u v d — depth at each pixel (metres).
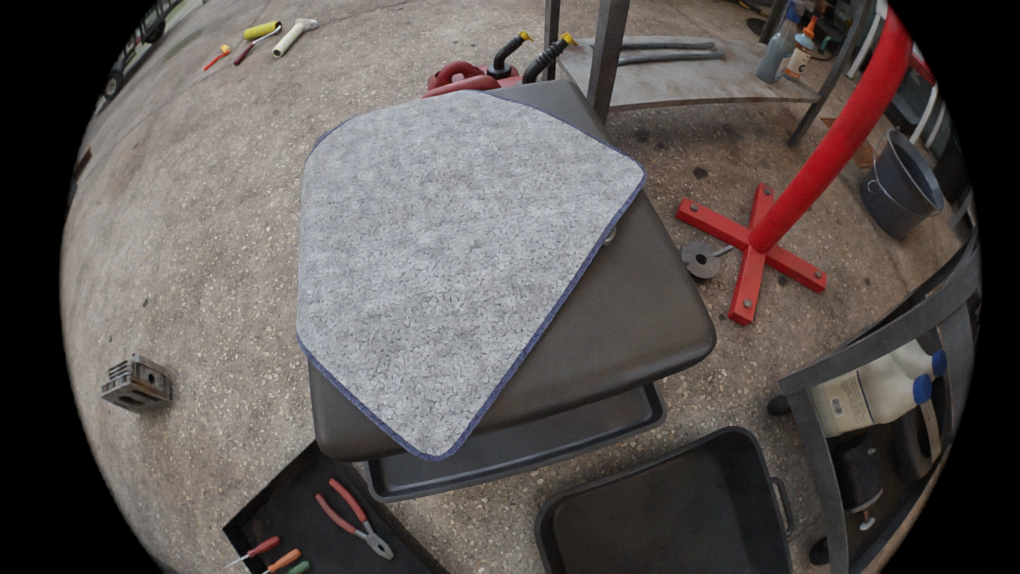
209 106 1.082
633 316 0.254
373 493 0.428
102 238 0.808
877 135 1.024
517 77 0.685
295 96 1.034
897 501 0.356
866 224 0.796
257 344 0.651
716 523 0.501
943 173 0.870
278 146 0.917
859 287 0.704
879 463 0.407
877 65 0.287
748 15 1.421
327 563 0.469
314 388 0.233
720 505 0.515
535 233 0.273
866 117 0.356
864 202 0.831
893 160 0.658
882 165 0.721
